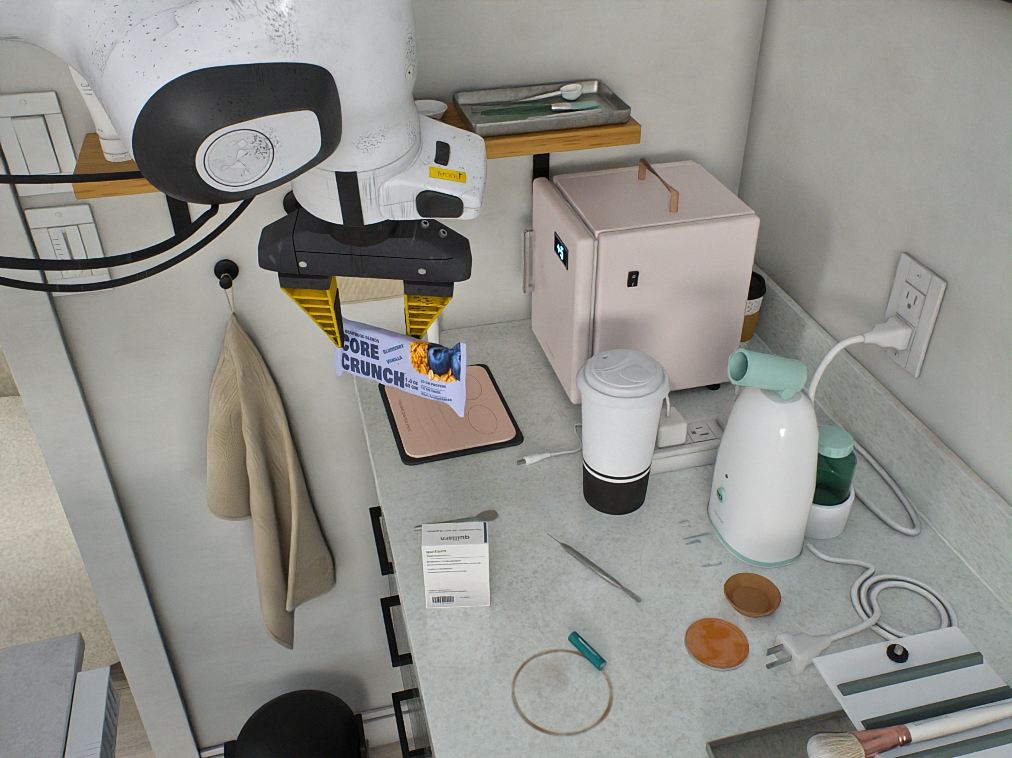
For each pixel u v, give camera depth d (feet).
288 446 4.272
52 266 1.167
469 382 3.925
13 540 5.683
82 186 3.106
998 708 2.242
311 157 1.698
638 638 2.830
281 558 4.562
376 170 1.863
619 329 3.553
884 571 3.054
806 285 3.858
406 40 1.703
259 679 5.318
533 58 3.720
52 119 3.381
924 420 3.244
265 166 1.655
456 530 2.828
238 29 1.540
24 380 3.885
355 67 1.657
